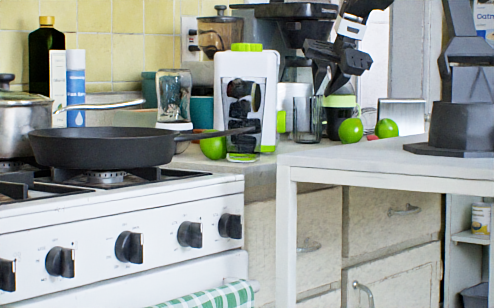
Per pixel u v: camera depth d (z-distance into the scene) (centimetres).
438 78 375.1
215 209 173.3
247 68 199.6
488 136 167.0
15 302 141.0
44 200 146.3
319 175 162.7
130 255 154.7
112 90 242.8
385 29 628.3
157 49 254.3
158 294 161.0
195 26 265.1
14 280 134.4
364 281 222.8
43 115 187.1
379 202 225.9
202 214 170.5
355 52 211.6
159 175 169.7
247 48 201.7
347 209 216.1
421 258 243.9
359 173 159.0
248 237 187.5
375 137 221.7
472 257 393.1
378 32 621.7
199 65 243.3
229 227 174.1
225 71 200.0
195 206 168.9
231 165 183.8
